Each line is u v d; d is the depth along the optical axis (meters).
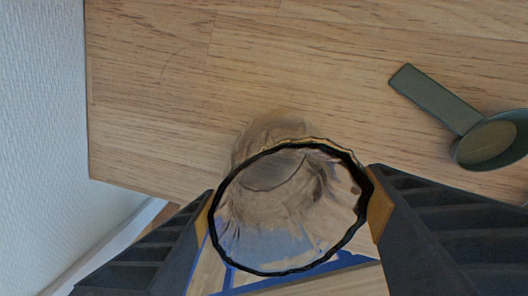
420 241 0.061
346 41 0.188
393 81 0.188
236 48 0.212
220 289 1.441
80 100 0.279
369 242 0.266
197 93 0.242
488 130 0.186
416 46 0.177
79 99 0.277
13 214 0.245
